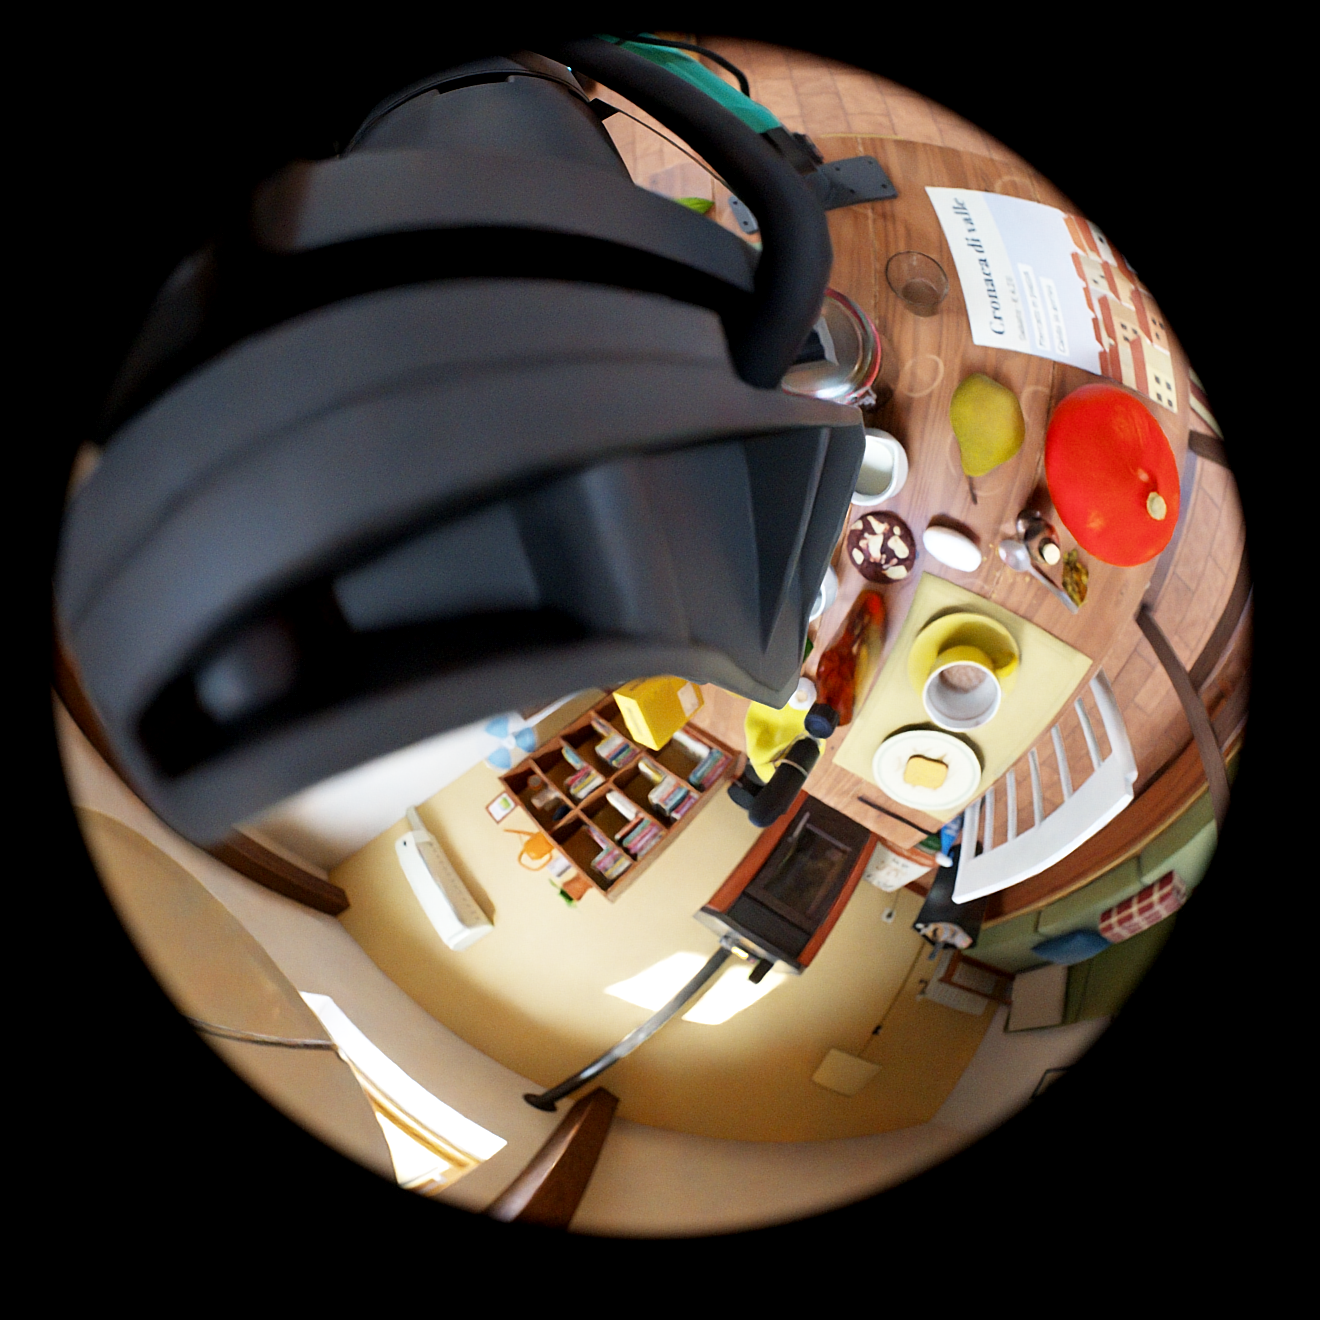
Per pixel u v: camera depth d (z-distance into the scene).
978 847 1.000
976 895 0.283
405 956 1.159
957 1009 0.630
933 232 0.091
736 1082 0.698
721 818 2.040
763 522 0.058
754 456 0.052
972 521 0.255
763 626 0.070
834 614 0.446
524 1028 0.965
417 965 1.135
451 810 2.038
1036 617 0.231
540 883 1.706
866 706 0.468
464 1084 0.432
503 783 1.926
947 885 0.966
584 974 1.281
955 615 0.297
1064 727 0.609
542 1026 0.993
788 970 0.859
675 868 1.798
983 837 1.004
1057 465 0.122
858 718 0.489
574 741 2.397
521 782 2.126
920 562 0.324
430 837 1.773
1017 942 0.515
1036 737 0.263
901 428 0.265
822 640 0.480
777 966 0.921
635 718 0.678
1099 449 0.071
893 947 1.170
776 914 0.999
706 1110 0.555
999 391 0.136
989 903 0.895
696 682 0.115
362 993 0.666
